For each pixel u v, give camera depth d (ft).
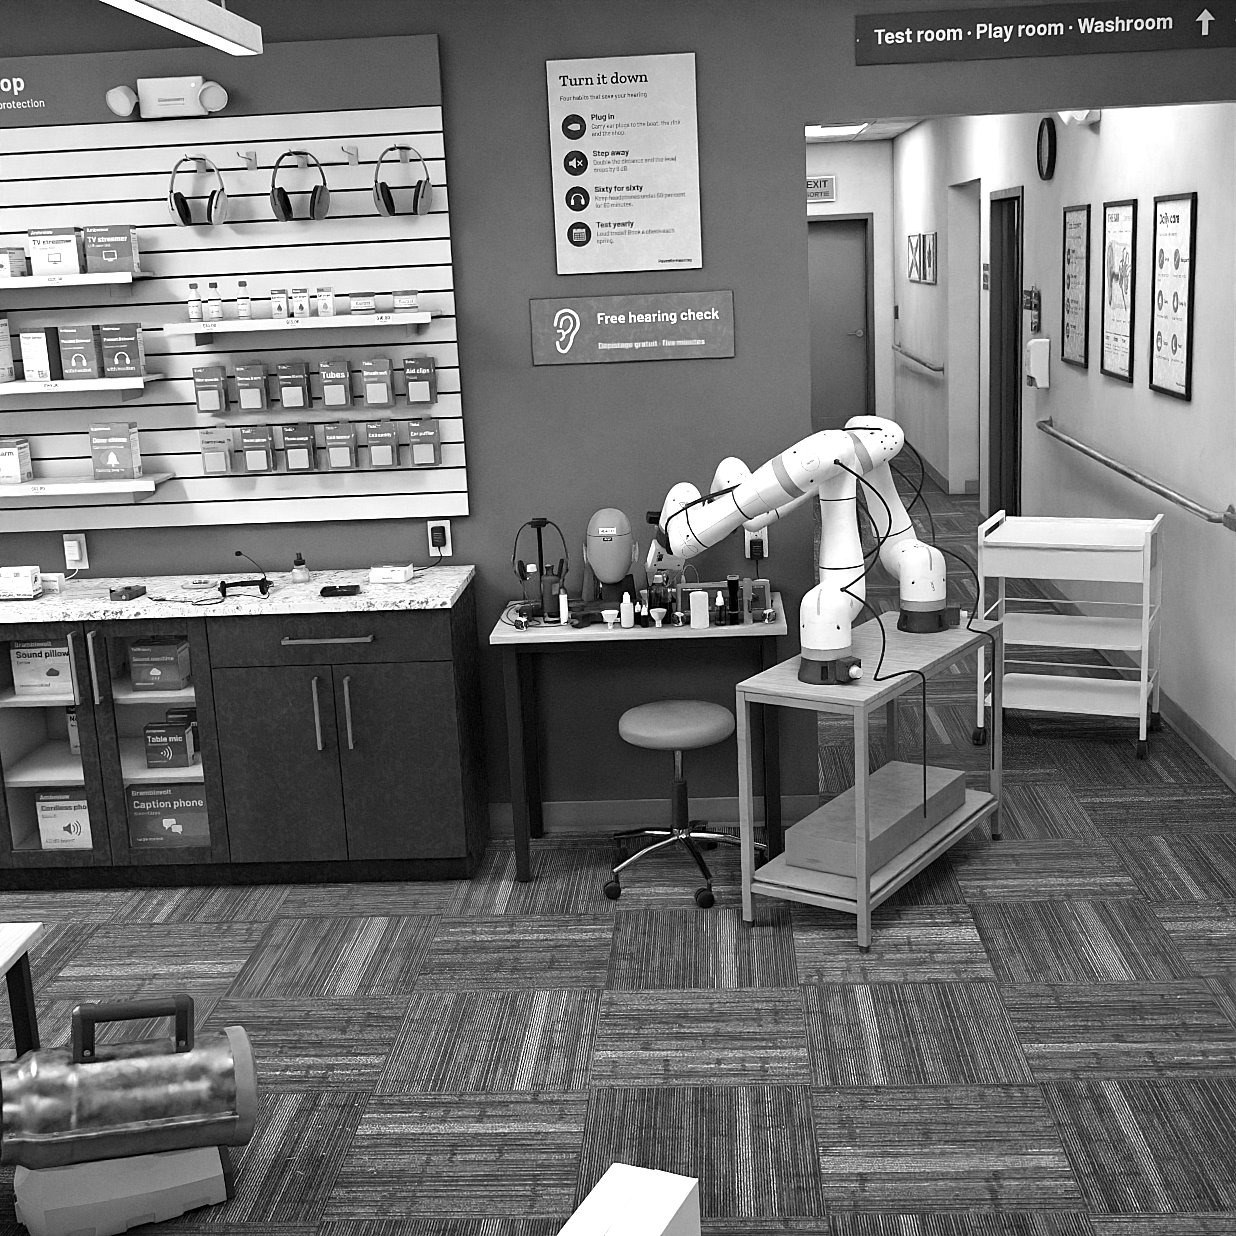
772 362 16.174
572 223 15.935
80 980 14.229
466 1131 11.471
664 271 16.031
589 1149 11.167
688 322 16.100
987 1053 12.225
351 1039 12.913
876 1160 10.872
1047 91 15.475
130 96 15.549
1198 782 17.959
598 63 15.590
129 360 16.034
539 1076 12.193
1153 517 20.633
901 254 46.872
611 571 15.438
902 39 15.424
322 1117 11.750
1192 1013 12.698
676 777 15.702
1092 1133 11.076
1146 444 20.852
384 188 15.587
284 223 16.035
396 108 15.775
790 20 15.451
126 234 15.759
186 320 16.297
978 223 37.451
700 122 15.700
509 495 16.608
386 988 13.792
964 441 38.576
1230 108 17.073
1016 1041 12.386
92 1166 10.260
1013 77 15.463
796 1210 10.351
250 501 16.679
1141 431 21.076
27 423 16.615
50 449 16.663
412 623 15.314
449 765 15.610
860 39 15.443
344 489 16.599
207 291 16.222
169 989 13.968
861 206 48.446
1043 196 26.747
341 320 15.552
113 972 14.361
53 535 16.949
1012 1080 11.818
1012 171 29.392
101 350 16.163
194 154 15.931
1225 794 17.541
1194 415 18.720
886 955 13.980
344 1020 13.244
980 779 18.393
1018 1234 9.996
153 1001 10.521
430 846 15.805
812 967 13.815
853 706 13.584
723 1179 10.733
